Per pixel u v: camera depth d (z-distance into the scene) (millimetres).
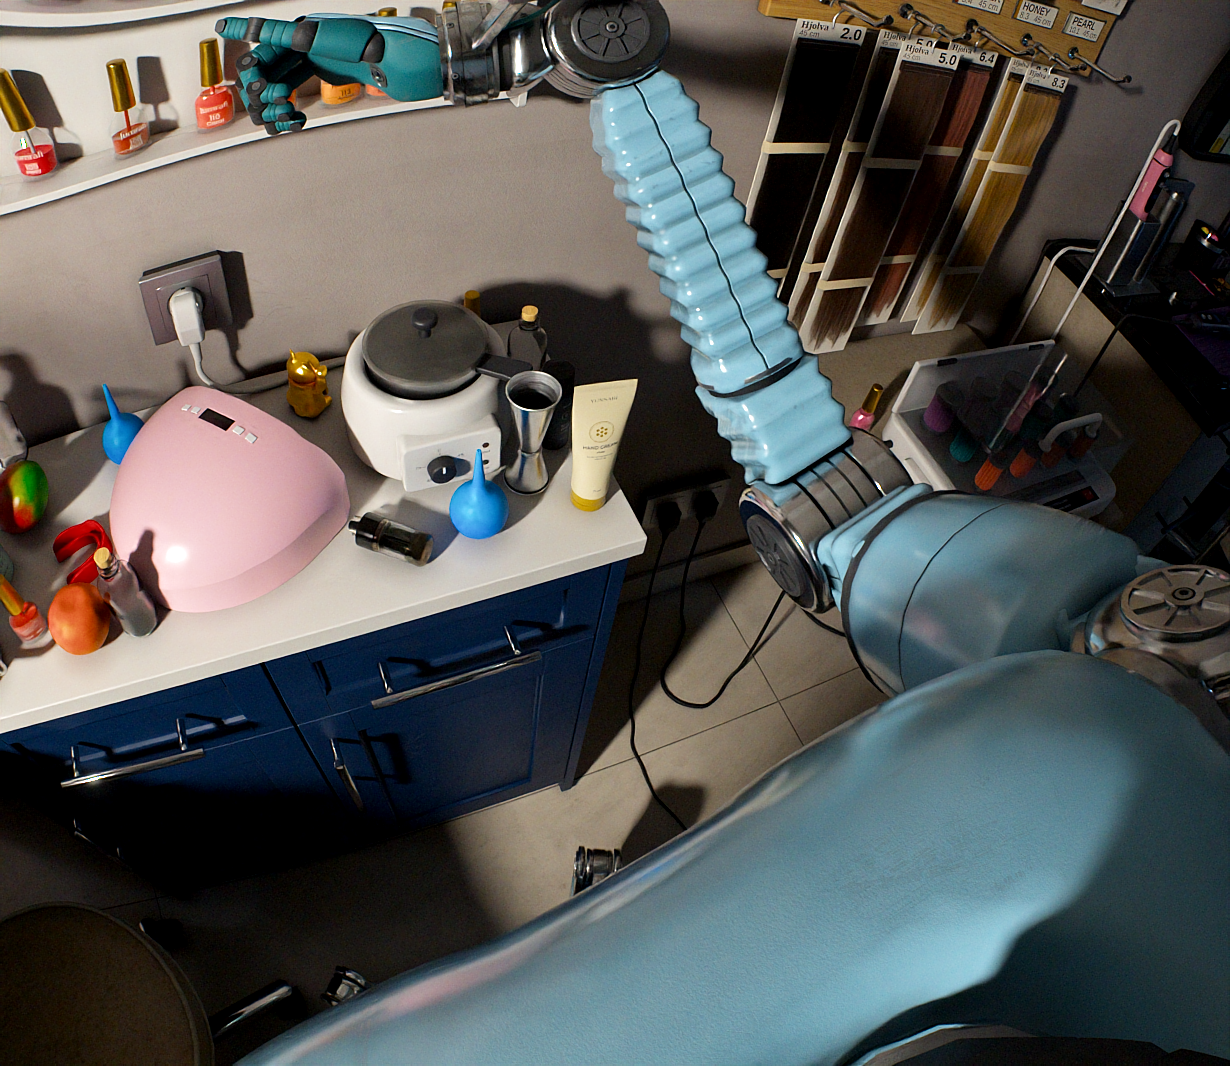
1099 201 1189
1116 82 800
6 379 642
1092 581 286
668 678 1510
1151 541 1469
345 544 698
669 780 1389
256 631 633
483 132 711
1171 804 136
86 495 683
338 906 1165
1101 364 1181
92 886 1075
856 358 1209
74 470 698
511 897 1225
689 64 732
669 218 416
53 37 437
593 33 359
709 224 420
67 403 710
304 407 762
